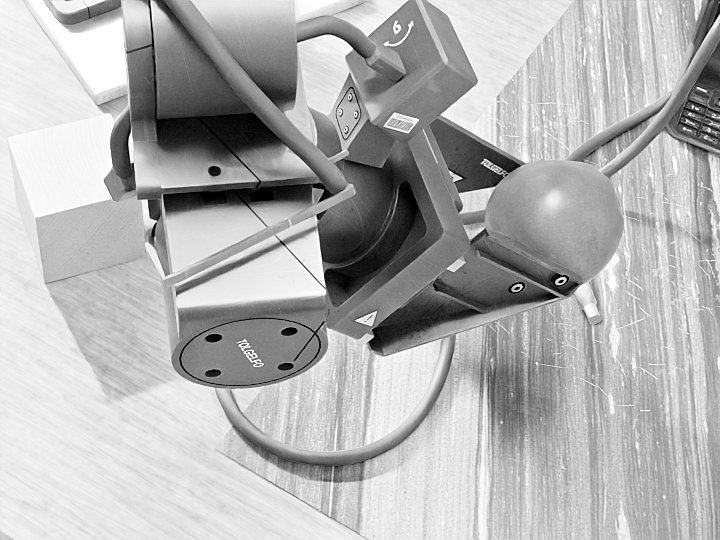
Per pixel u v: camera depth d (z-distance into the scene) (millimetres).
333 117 657
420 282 667
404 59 624
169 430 836
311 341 591
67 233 860
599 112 1001
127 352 864
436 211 653
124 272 897
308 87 997
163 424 838
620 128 984
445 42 621
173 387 852
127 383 852
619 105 1006
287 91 555
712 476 842
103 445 827
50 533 794
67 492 809
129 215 869
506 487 828
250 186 576
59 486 810
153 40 542
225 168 575
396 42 630
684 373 882
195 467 823
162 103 551
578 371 877
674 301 913
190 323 565
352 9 1044
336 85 1000
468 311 717
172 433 835
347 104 647
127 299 886
